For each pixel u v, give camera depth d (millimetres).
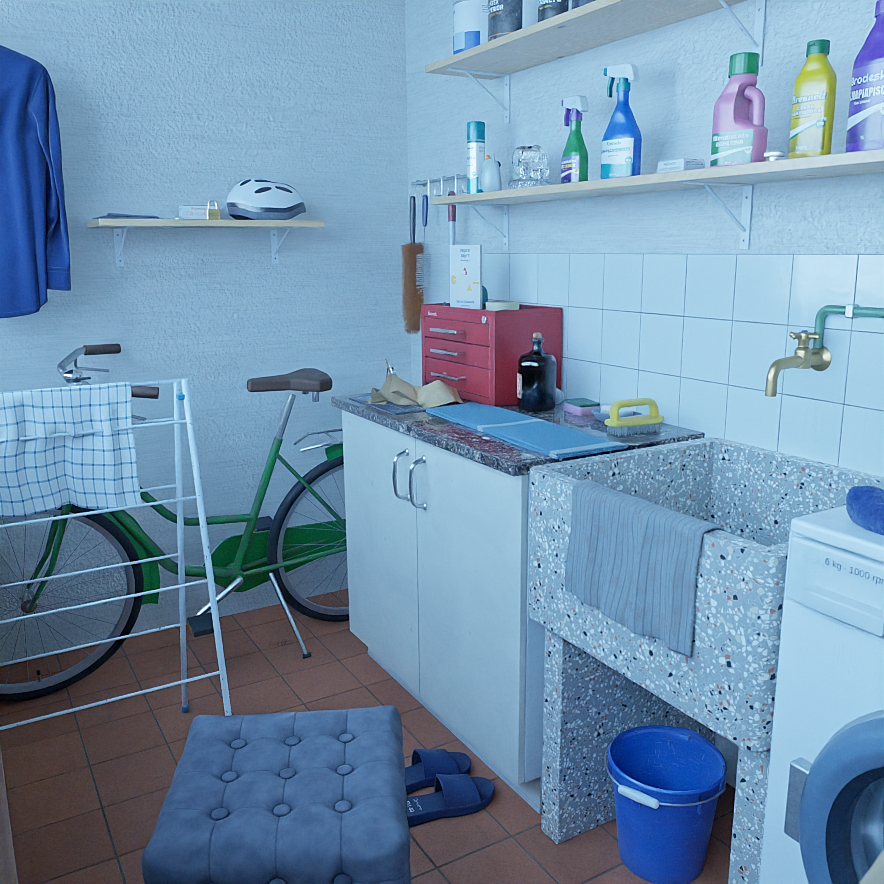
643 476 1891
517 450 1888
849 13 1618
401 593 2400
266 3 2802
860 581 1113
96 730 2396
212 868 1294
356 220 3106
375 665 2755
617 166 2015
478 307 2567
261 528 2906
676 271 2071
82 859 1888
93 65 2580
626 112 1993
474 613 2054
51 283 2407
